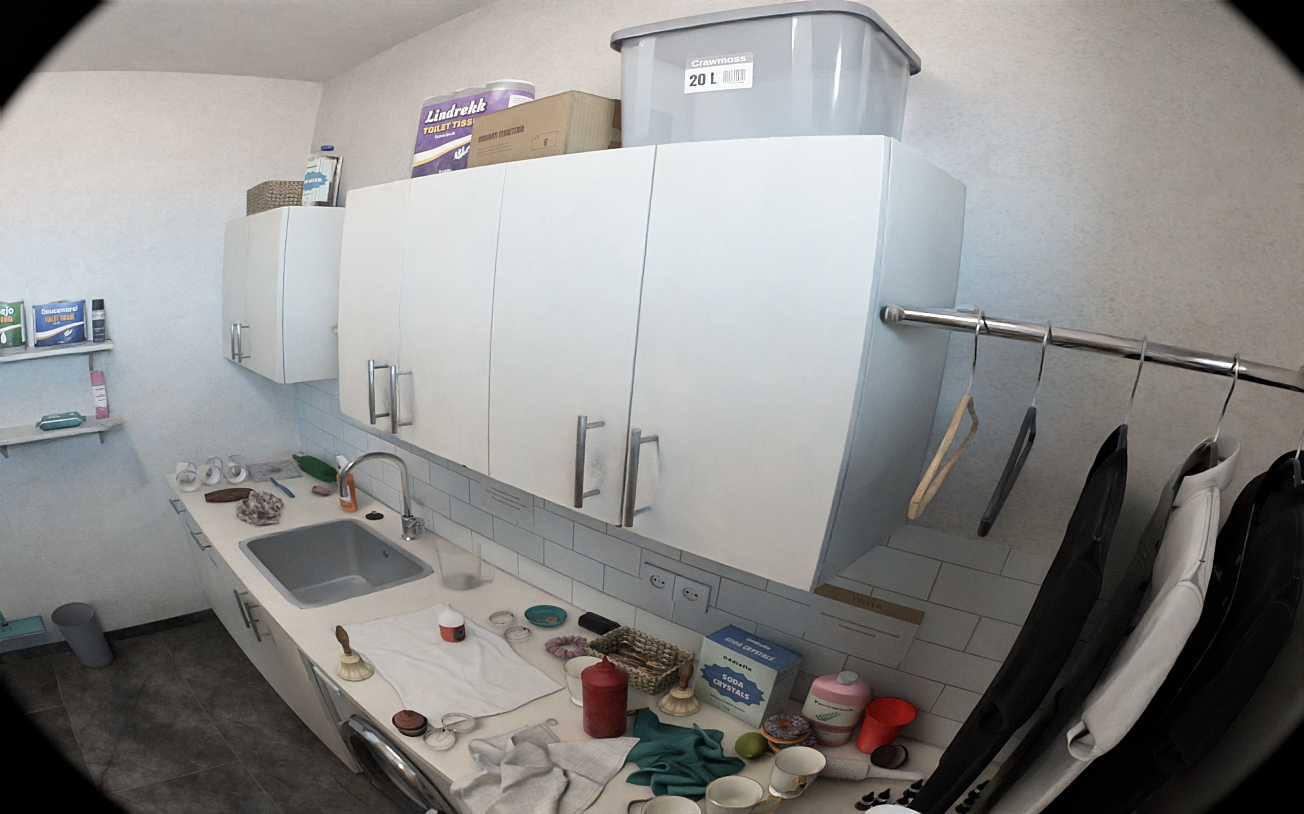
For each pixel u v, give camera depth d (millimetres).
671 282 805
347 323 1377
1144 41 598
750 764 970
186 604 2198
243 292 1906
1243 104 537
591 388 921
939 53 810
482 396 1084
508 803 799
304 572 1831
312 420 2416
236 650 2110
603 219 855
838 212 654
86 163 1490
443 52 1569
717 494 818
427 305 1149
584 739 1026
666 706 1140
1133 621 465
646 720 1070
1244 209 594
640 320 845
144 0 922
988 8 730
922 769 926
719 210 743
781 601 1178
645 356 851
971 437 777
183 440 2129
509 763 893
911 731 1031
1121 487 451
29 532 1594
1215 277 649
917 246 729
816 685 1018
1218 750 421
